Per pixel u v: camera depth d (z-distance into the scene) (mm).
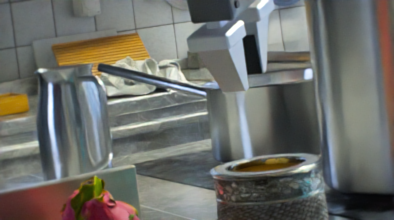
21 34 3723
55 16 3779
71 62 3582
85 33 3820
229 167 875
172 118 3207
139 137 3182
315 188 841
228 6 780
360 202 1170
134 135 3174
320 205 847
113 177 1026
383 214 1098
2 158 2953
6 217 978
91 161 1414
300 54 3385
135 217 921
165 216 1234
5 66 3701
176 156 1662
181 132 3246
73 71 1408
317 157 865
